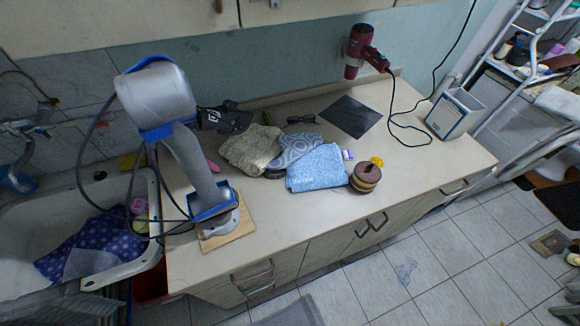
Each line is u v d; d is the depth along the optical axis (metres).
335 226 0.675
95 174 0.817
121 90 0.251
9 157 0.745
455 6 0.974
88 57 0.622
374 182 0.684
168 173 0.765
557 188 1.820
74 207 0.860
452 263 1.462
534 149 1.261
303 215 0.690
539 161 1.521
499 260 1.483
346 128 0.920
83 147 0.306
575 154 1.649
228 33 0.717
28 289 0.736
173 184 0.740
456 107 0.813
